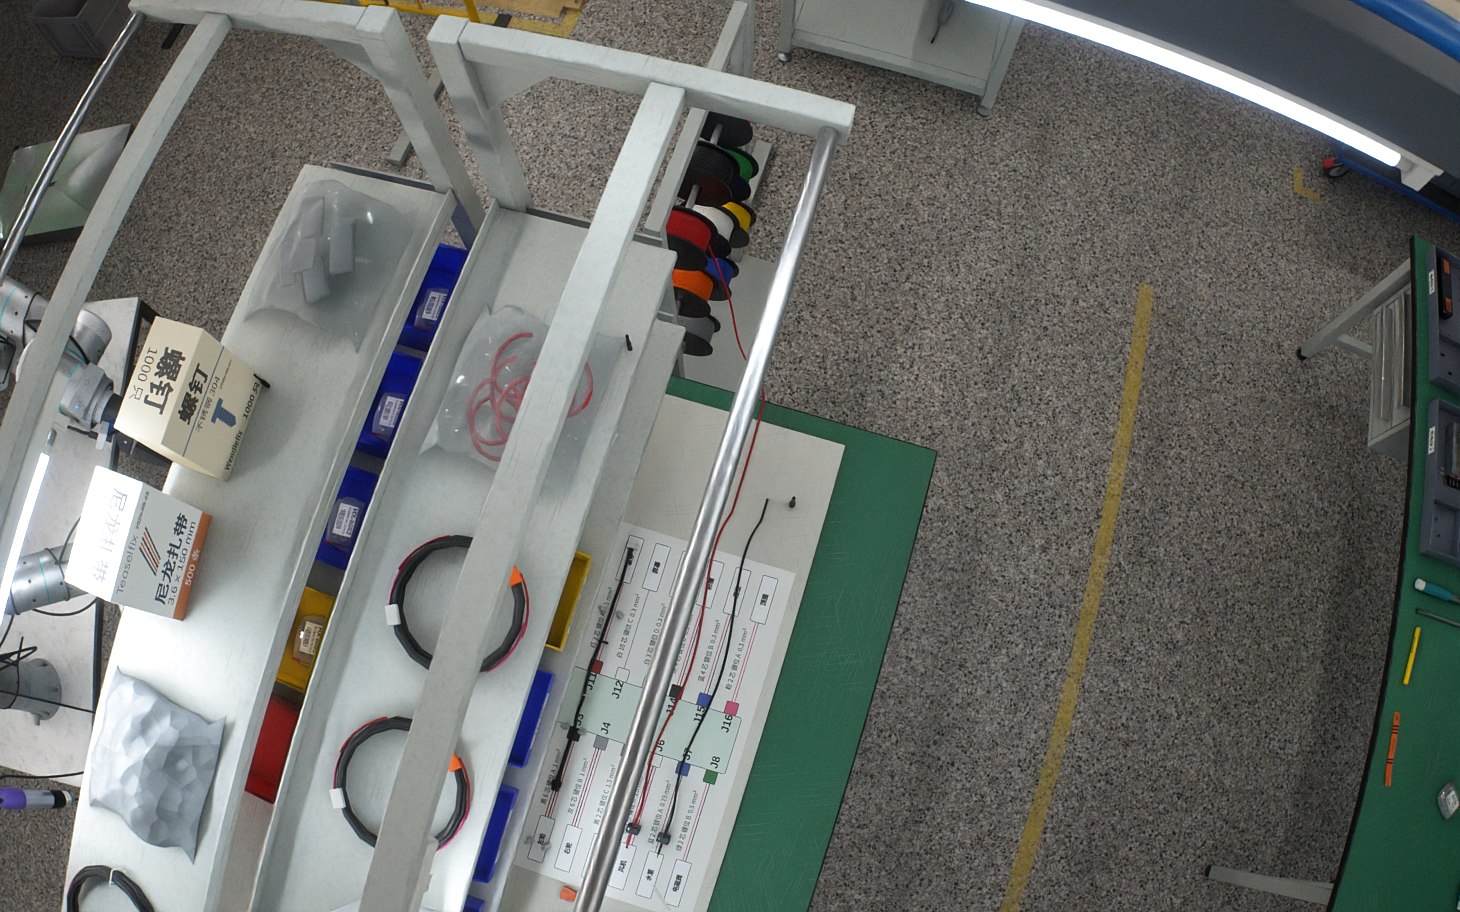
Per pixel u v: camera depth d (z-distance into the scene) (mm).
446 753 835
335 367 1354
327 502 1295
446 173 1367
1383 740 1857
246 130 3207
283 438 1324
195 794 1159
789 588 1954
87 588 1060
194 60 1051
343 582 1244
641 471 2020
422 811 818
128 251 3076
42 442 959
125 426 1120
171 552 1194
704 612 1940
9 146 3245
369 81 3253
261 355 1360
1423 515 1998
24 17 3474
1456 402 2089
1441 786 1815
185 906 1130
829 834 1833
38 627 2011
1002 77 2986
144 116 1029
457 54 1059
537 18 3321
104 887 1127
